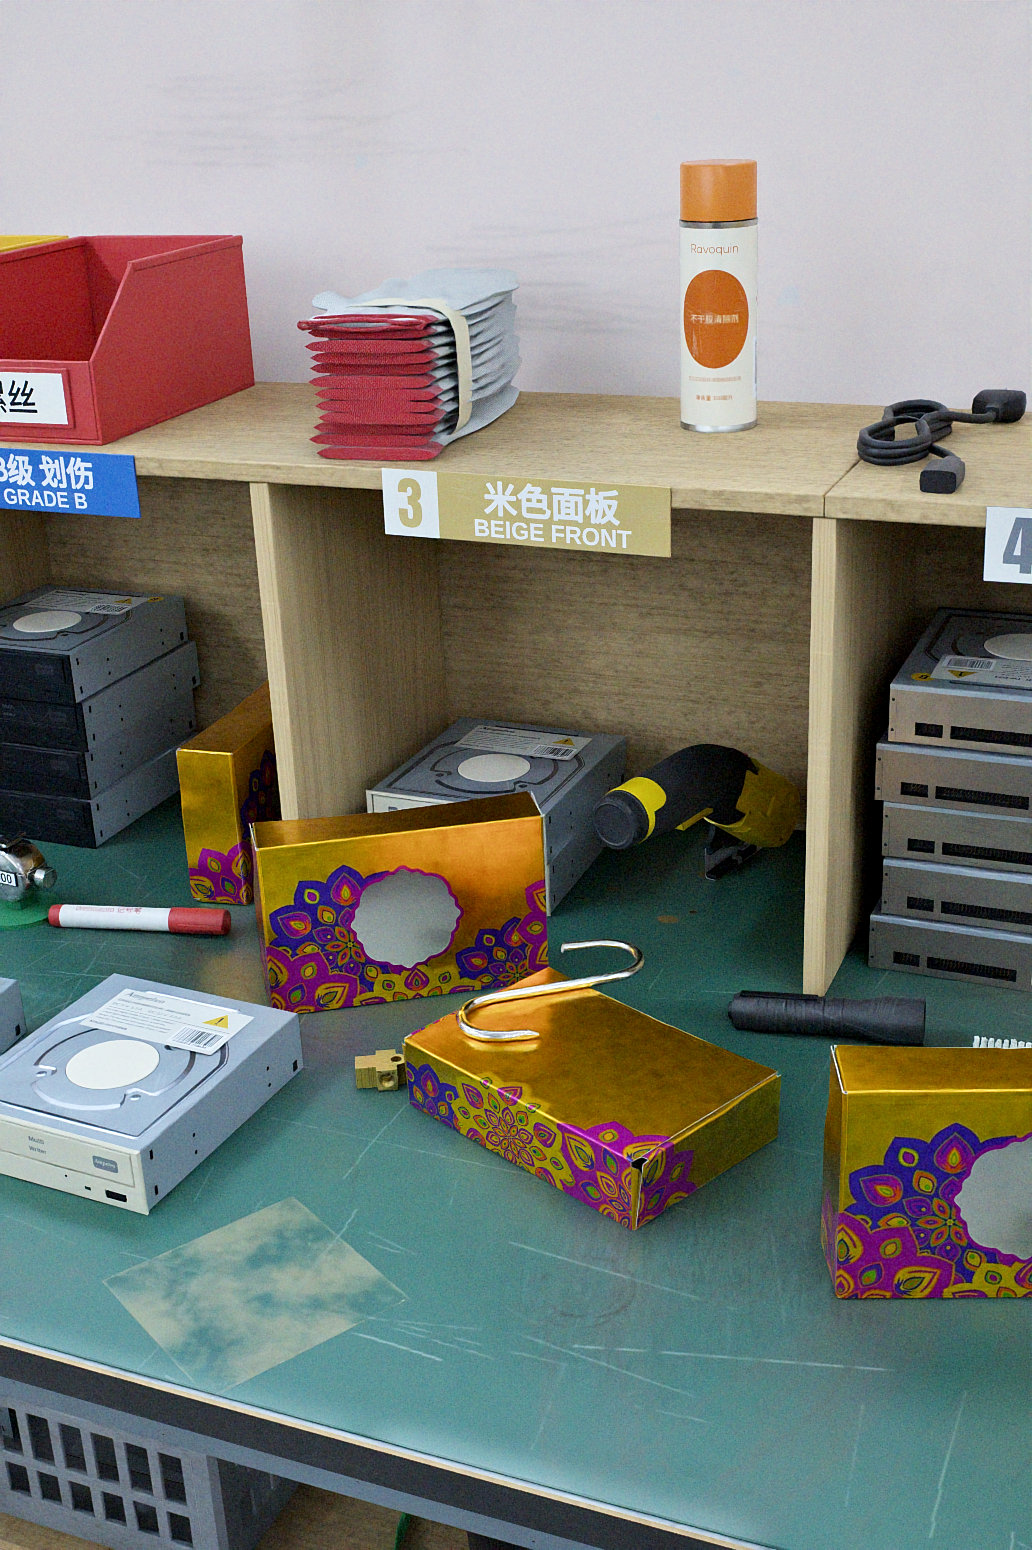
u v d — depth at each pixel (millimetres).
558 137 1423
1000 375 1360
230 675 1648
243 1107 1117
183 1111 1061
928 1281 938
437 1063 1097
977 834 1208
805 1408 873
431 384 1239
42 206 1624
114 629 1504
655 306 1443
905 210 1343
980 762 1183
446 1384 899
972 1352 904
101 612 1548
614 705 1508
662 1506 819
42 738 1491
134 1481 1686
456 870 1225
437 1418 877
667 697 1487
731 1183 1043
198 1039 1135
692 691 1476
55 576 1683
